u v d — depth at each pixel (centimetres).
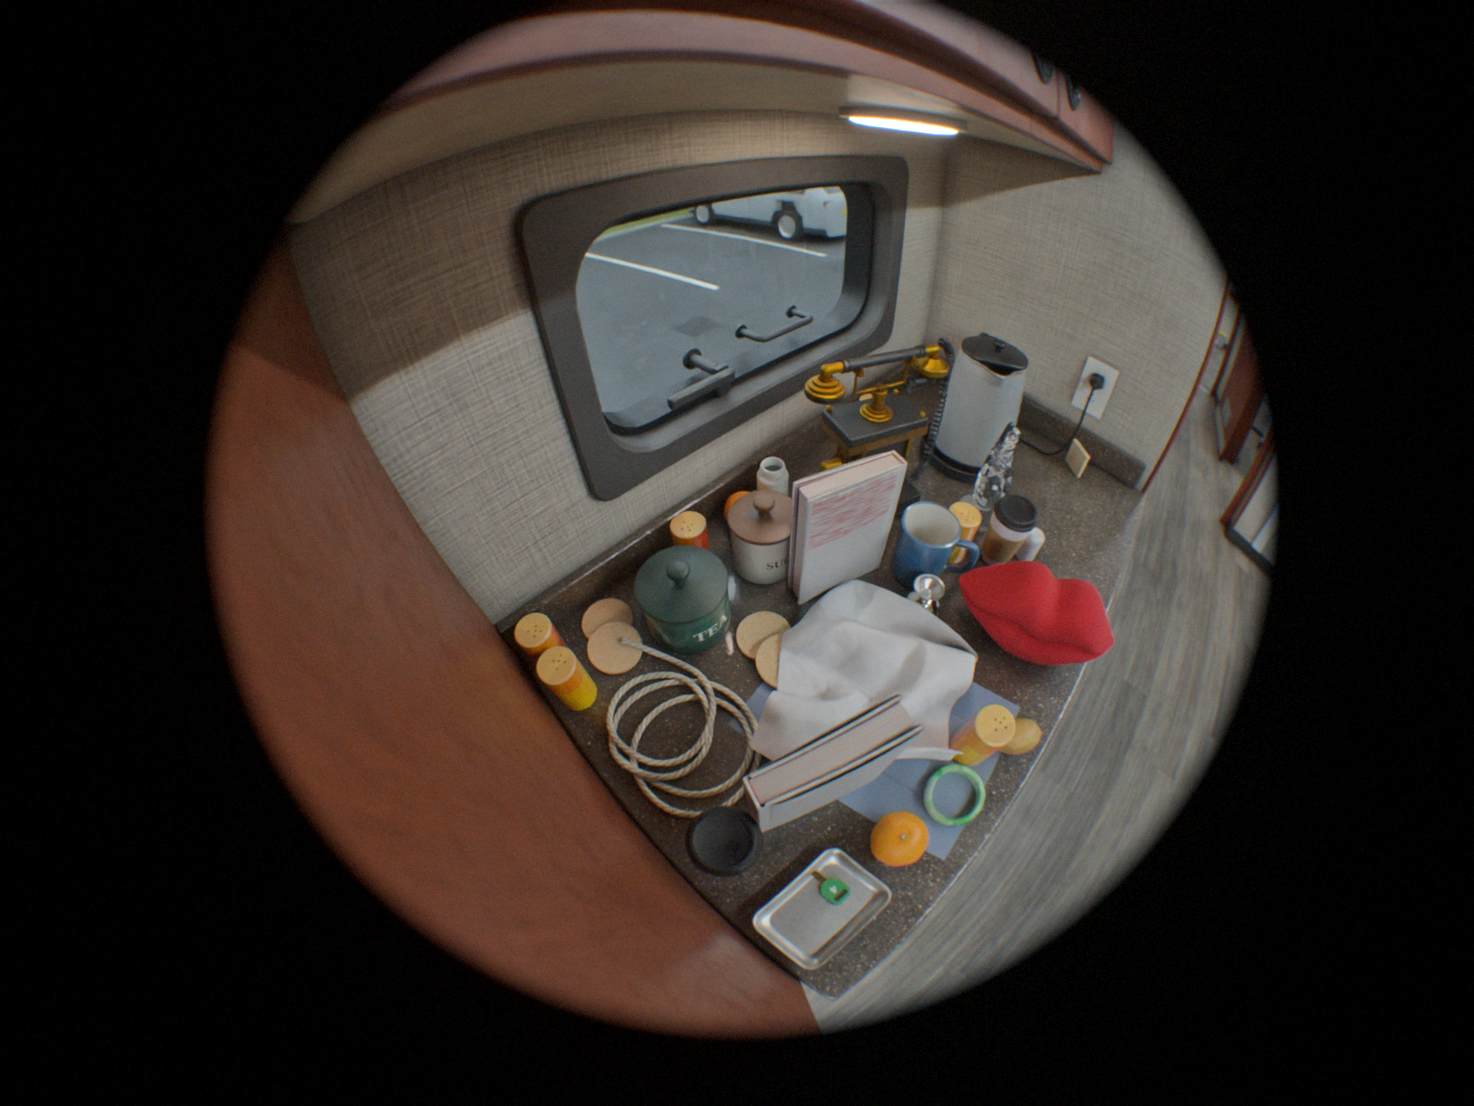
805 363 72.6
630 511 62.2
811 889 35.8
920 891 34.3
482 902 7.3
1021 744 41.0
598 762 46.8
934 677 47.6
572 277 38.9
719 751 47.8
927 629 55.4
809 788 28.6
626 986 8.7
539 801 19.3
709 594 53.2
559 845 16.5
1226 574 150.0
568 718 50.6
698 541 61.1
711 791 43.8
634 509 62.5
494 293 35.2
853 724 31.2
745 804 43.3
